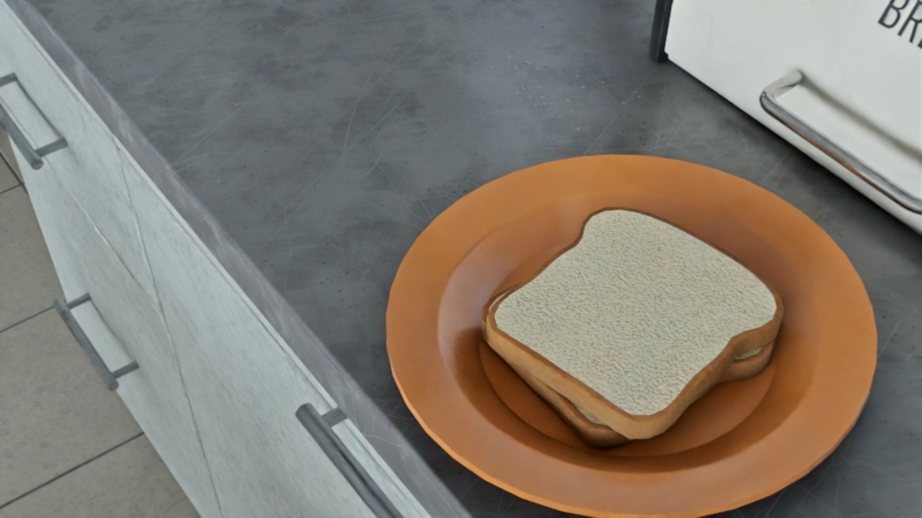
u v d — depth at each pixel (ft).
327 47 2.658
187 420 4.229
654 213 2.211
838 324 1.984
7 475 5.609
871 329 1.961
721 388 1.965
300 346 2.168
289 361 2.809
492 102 2.508
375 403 1.987
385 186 2.344
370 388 2.008
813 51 2.245
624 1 2.740
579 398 1.874
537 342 1.922
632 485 1.787
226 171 2.389
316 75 2.590
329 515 3.123
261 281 2.196
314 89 2.558
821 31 2.225
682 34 2.491
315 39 2.680
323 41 2.673
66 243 4.767
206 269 3.072
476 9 2.737
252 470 3.679
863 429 1.918
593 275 2.019
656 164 2.253
